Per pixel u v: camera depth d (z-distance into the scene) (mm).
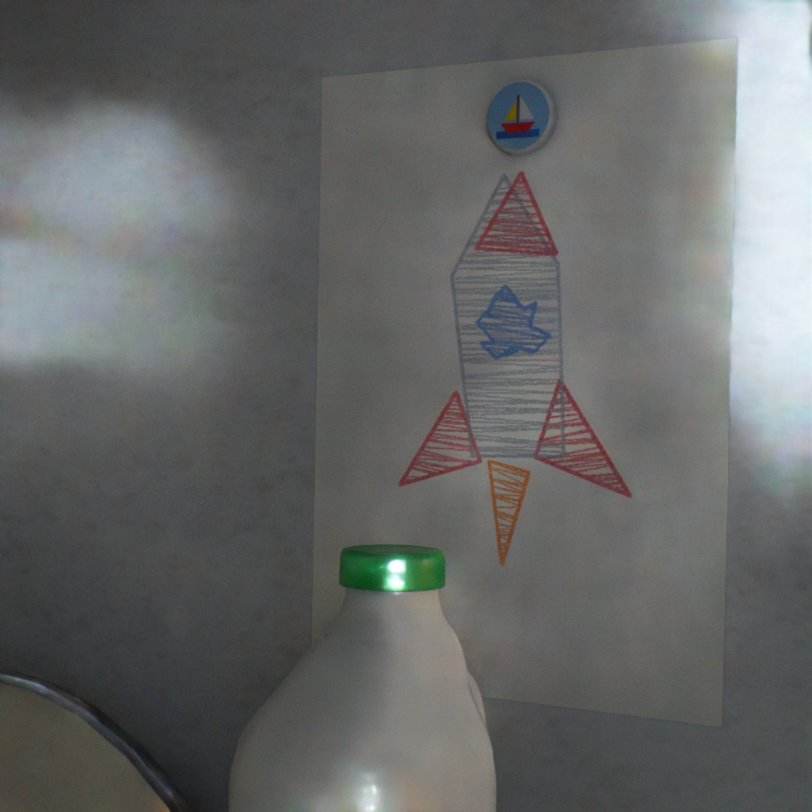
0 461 863
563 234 696
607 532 686
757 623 653
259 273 777
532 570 704
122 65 820
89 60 831
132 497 817
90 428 831
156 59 809
